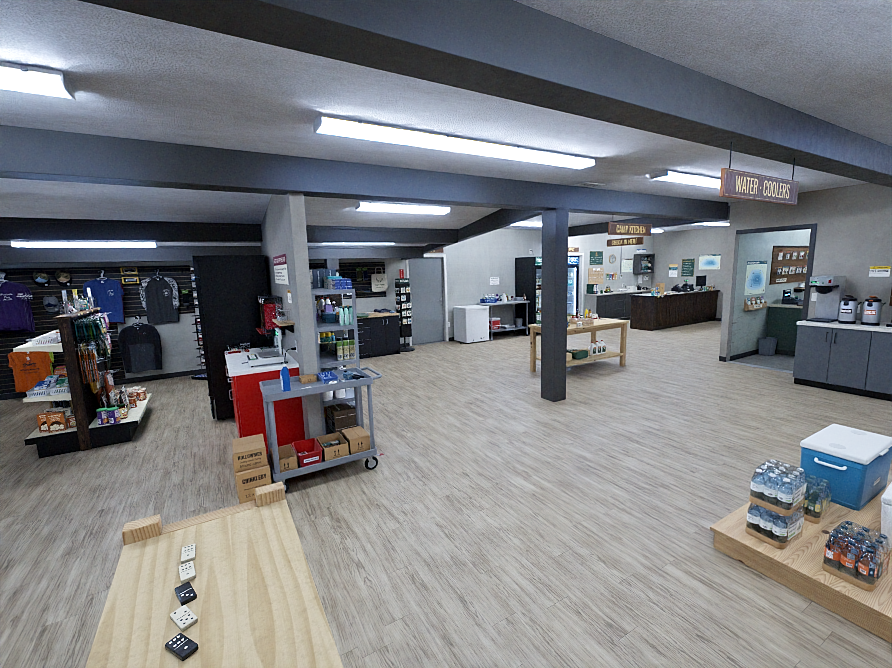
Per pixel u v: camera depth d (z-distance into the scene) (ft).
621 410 16.302
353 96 7.481
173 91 7.070
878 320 16.901
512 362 24.976
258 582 2.428
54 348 13.371
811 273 19.819
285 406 12.964
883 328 16.269
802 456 9.386
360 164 12.133
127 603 2.300
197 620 2.160
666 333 33.569
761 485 7.779
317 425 12.731
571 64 5.476
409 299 29.071
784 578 7.323
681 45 6.040
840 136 10.084
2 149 8.399
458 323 32.026
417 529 9.216
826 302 18.777
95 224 15.027
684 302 36.796
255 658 1.949
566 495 10.404
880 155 11.601
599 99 5.964
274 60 6.136
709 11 5.236
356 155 11.312
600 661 6.035
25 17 4.966
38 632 6.807
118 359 22.216
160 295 22.573
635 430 14.317
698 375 20.975
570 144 10.853
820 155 9.643
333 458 11.520
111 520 9.891
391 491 10.827
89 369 14.019
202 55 5.939
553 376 17.334
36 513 10.278
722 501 9.953
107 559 8.524
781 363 22.892
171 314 22.931
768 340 24.629
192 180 10.093
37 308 20.346
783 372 21.080
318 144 10.239
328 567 8.111
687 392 18.305
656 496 10.246
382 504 10.239
